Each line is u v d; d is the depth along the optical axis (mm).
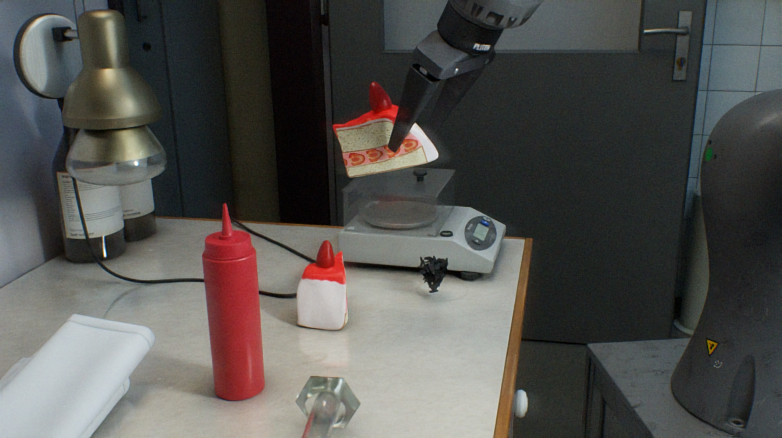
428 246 1085
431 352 882
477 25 737
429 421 749
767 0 2454
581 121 2370
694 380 1066
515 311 983
